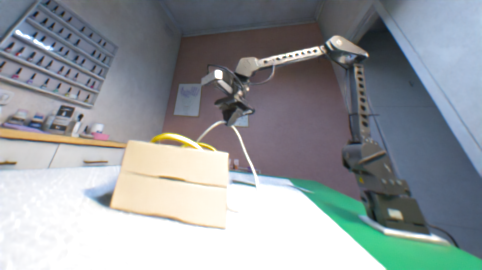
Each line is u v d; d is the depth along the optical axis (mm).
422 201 1122
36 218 247
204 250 229
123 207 322
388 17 1121
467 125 713
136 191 336
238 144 1965
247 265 207
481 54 651
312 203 534
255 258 223
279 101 2081
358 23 1472
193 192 330
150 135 2098
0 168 599
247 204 466
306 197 611
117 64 1691
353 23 1550
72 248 195
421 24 900
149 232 259
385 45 2456
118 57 1711
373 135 1434
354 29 1543
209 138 2105
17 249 178
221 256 220
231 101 499
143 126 1988
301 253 244
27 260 166
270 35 2648
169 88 2663
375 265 226
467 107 710
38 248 186
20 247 182
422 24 894
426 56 885
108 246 210
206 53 2854
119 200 329
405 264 239
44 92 1041
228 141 2017
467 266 243
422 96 1436
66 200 330
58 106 1134
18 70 921
